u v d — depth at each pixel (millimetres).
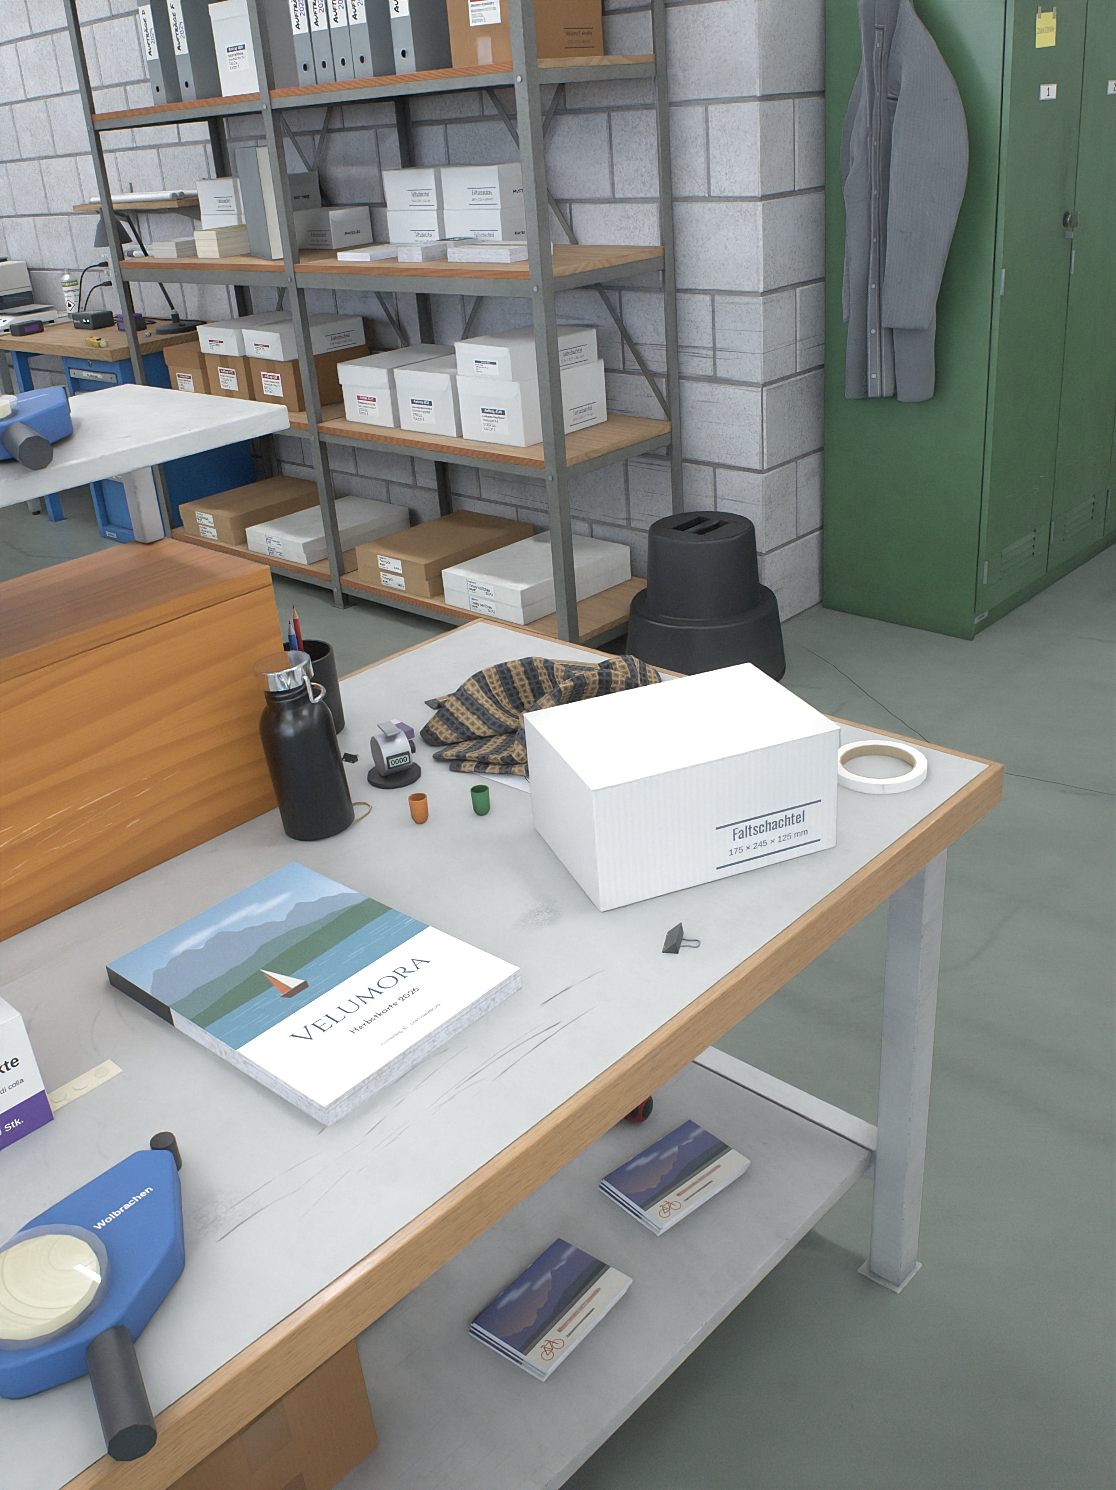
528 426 3473
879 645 3602
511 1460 1287
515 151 3706
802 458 3666
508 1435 1312
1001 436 3360
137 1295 798
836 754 1223
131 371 4631
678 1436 1525
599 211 3584
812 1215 1549
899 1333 1629
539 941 1165
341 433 3874
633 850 1182
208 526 4628
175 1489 1110
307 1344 819
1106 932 2349
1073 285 3455
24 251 5854
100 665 1229
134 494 1420
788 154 3272
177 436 1160
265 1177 927
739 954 1125
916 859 1289
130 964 1143
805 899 1192
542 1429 1316
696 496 3724
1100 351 3685
